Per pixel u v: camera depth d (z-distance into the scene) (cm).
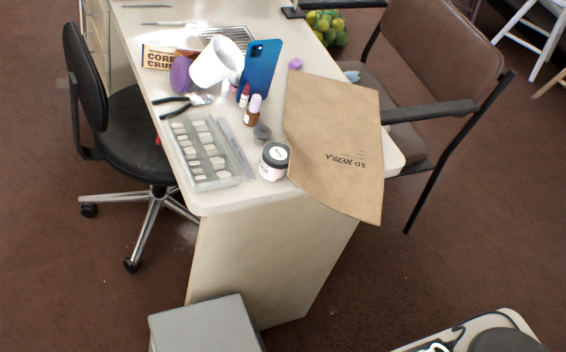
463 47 152.7
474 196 225.9
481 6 347.6
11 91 207.4
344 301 177.9
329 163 109.1
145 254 173.1
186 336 116.0
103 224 177.1
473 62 150.1
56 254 166.3
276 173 101.2
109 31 159.7
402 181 222.3
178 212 174.9
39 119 201.1
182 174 99.5
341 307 176.1
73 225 174.4
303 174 101.4
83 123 204.7
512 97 283.5
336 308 175.5
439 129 251.2
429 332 177.2
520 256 208.9
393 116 137.5
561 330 189.6
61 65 223.3
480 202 224.2
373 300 180.6
